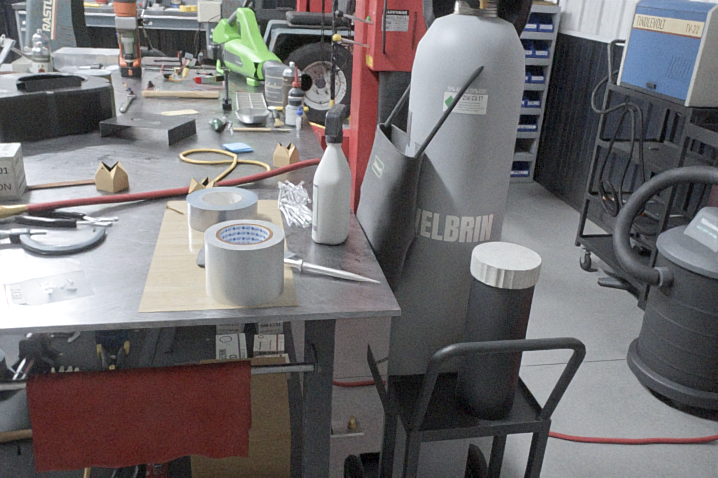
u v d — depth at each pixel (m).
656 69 2.712
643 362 2.343
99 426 1.027
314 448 1.206
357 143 3.133
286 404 1.494
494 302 1.195
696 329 2.129
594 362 2.520
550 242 3.663
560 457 2.004
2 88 1.790
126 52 2.718
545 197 4.428
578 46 4.168
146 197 1.373
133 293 0.994
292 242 1.213
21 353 1.727
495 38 1.183
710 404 2.178
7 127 1.713
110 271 1.059
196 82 2.736
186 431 1.064
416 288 1.384
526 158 4.633
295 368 1.058
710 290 2.062
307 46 4.069
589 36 3.999
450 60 1.188
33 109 1.760
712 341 2.117
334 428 1.226
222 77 2.820
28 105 1.745
